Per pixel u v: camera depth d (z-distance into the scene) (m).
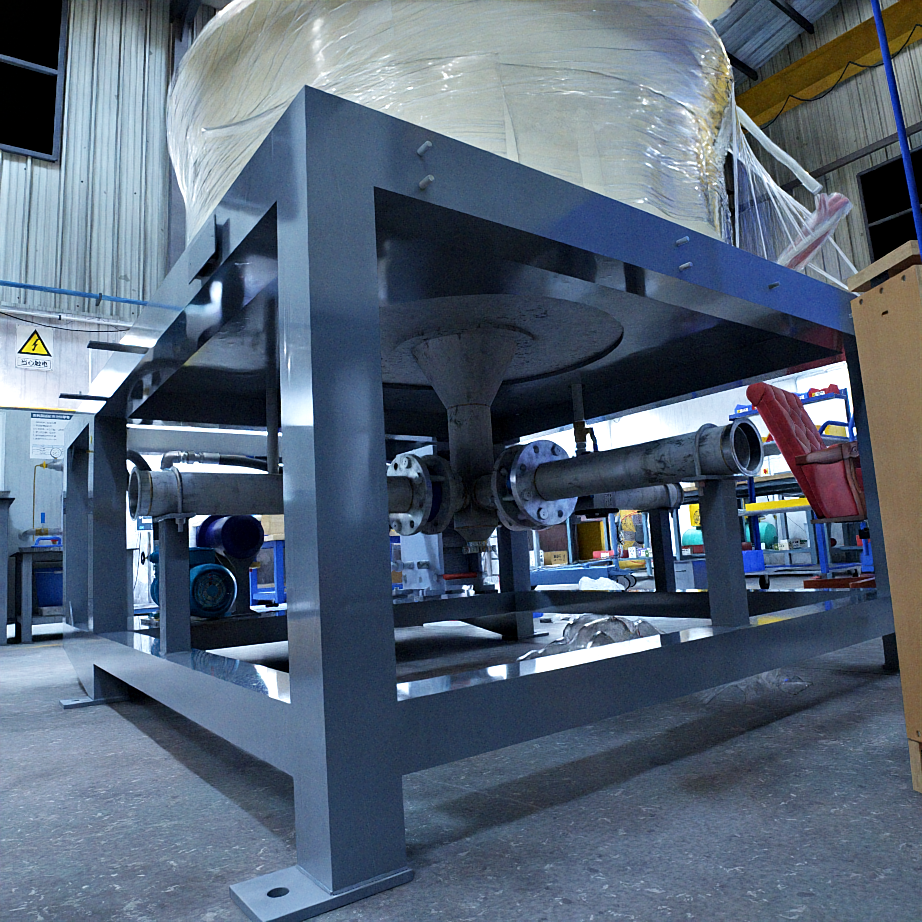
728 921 0.606
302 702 0.751
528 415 2.728
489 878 0.726
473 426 1.794
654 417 9.702
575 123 1.248
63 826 0.935
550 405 2.630
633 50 1.339
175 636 1.318
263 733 0.840
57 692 2.065
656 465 1.308
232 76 1.410
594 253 1.075
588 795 0.958
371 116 0.853
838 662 1.790
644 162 1.302
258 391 2.149
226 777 1.138
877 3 0.409
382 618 0.763
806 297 1.481
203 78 1.505
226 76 1.428
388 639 0.764
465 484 1.766
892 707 1.294
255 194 0.921
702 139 1.469
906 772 0.940
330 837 0.691
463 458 1.787
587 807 0.913
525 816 0.896
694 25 1.436
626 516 8.676
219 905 0.694
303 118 0.800
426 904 0.678
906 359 0.862
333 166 0.809
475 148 0.952
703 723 1.295
